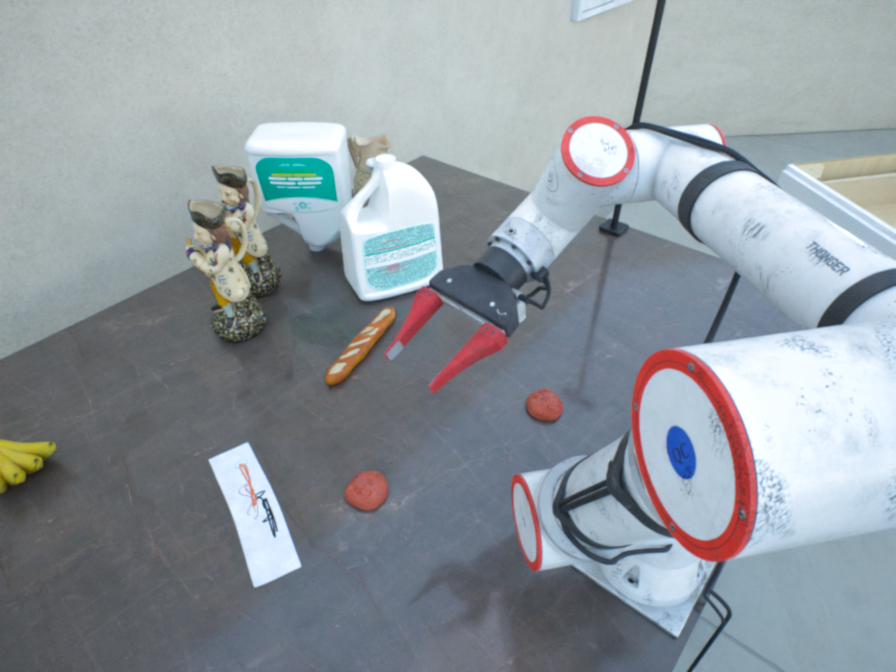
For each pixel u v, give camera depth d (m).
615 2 2.910
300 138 1.268
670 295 1.333
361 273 1.261
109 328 1.254
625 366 1.155
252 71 1.580
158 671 0.735
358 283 1.280
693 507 0.315
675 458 0.327
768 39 3.689
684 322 1.258
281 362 1.169
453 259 1.453
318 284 1.374
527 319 1.269
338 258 1.459
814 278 0.425
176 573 0.833
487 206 1.662
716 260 1.442
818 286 0.421
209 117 1.539
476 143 2.540
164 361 1.174
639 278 1.385
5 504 0.922
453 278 0.709
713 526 0.298
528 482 0.691
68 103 1.274
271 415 1.061
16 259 1.321
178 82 1.439
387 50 1.923
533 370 1.147
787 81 3.880
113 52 1.301
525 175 2.998
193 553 0.857
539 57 2.645
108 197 1.422
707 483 0.299
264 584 0.820
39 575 0.832
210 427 1.041
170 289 1.362
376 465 0.975
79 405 1.083
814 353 0.297
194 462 0.982
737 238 0.498
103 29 1.267
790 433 0.269
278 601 0.802
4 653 0.753
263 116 1.663
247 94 1.596
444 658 0.745
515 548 0.860
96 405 1.083
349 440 1.016
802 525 0.277
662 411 0.336
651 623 0.776
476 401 1.085
